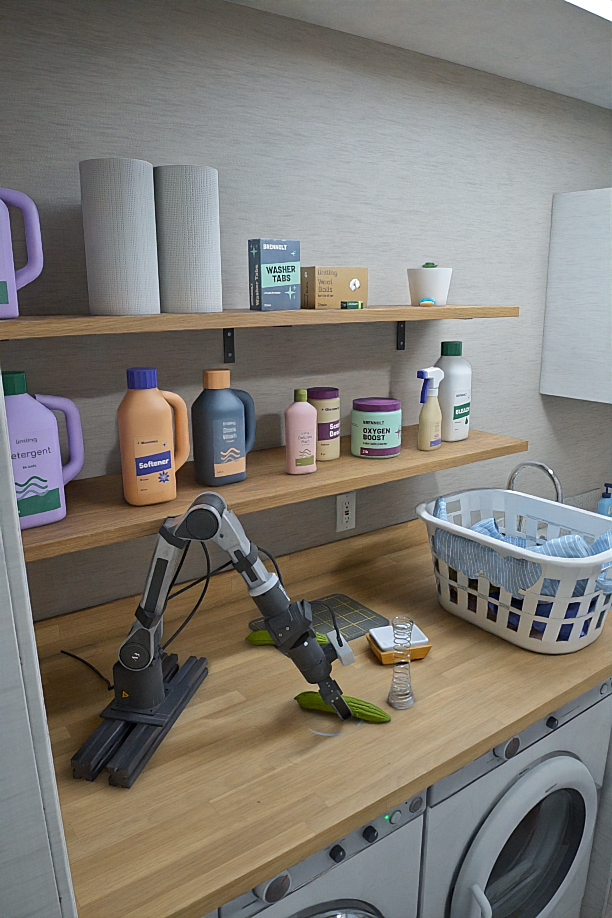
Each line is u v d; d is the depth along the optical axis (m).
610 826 1.761
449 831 1.359
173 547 1.155
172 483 1.304
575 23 1.552
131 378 1.242
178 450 1.330
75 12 1.270
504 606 1.523
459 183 1.957
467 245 2.029
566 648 1.480
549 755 1.560
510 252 2.150
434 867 1.356
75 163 1.333
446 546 1.609
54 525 1.181
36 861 0.447
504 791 1.474
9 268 1.118
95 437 1.479
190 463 1.602
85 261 1.387
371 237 1.809
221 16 1.440
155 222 1.302
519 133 2.063
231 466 1.413
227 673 1.437
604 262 2.105
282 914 1.112
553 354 2.314
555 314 2.282
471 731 1.238
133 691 1.224
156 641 1.233
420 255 1.926
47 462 1.158
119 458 1.522
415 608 1.727
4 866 0.434
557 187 2.223
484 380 2.202
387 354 1.930
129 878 0.920
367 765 1.151
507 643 1.549
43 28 1.244
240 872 0.932
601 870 1.804
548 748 1.530
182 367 1.566
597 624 1.601
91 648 1.538
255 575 1.171
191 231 1.286
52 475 1.169
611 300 2.107
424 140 1.847
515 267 2.179
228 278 1.587
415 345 1.987
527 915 1.601
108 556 1.555
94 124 1.338
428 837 1.318
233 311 1.394
